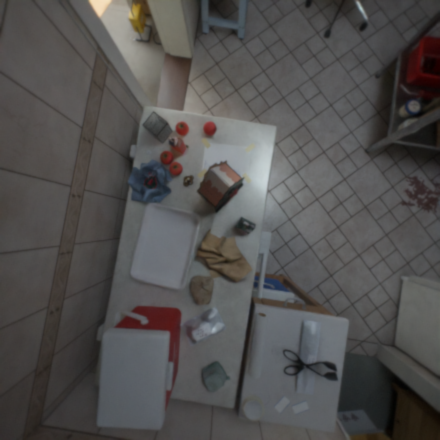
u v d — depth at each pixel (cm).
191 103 177.2
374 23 179.8
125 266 85.6
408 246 172.6
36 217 55.6
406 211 173.6
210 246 84.2
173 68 177.8
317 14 180.1
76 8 56.4
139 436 70.7
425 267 171.9
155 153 87.4
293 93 177.4
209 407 86.2
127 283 85.3
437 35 179.4
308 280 171.5
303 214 173.5
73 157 65.1
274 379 83.9
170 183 86.9
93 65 67.2
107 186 85.7
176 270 85.3
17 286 53.4
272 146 87.5
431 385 126.1
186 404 85.8
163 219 86.1
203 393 83.7
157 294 85.2
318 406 83.5
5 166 46.1
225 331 84.6
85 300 83.2
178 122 83.9
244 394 83.7
